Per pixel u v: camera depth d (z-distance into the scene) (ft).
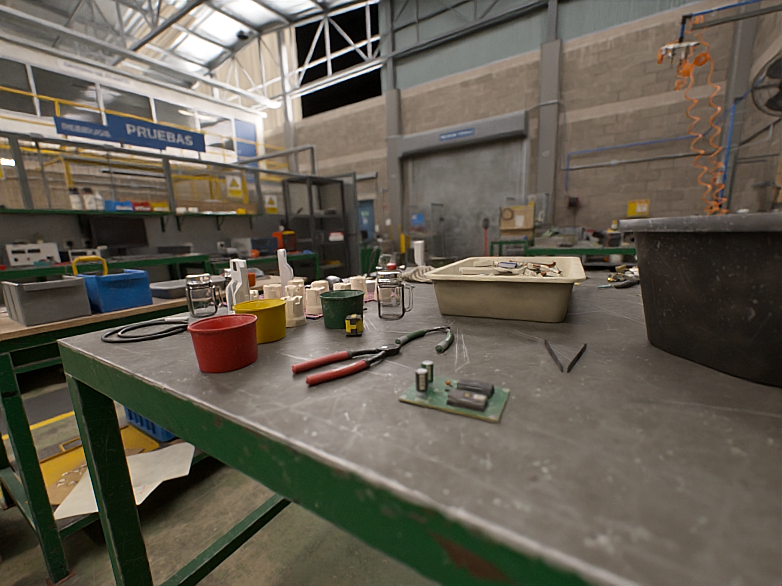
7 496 4.600
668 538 0.618
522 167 26.218
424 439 0.939
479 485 0.763
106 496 2.208
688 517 0.659
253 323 1.537
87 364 1.830
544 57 23.742
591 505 0.697
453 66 27.742
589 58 22.965
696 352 1.341
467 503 0.715
